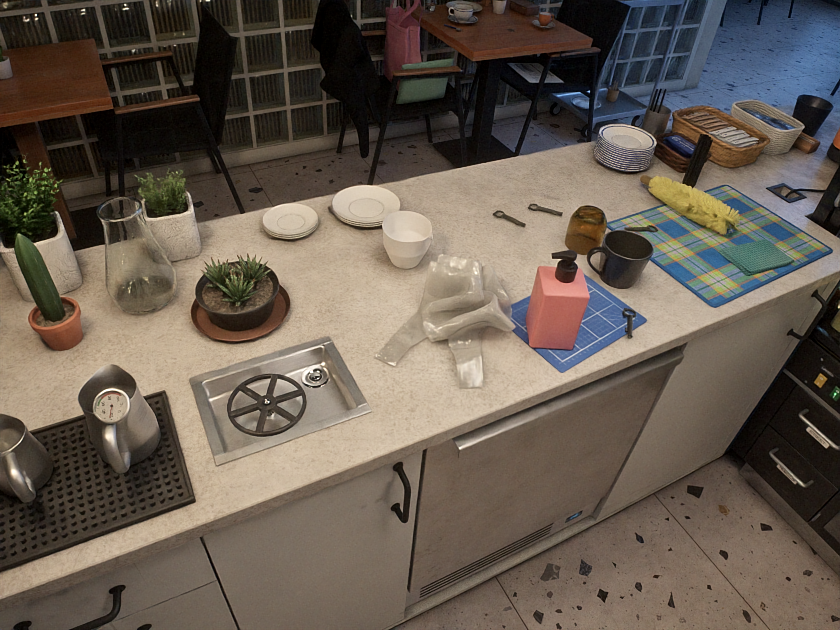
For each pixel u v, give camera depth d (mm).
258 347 1029
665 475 1744
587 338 1092
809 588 1681
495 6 3052
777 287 1247
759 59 5200
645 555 1738
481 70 3134
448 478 1092
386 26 2890
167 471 837
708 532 1803
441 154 3457
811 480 1662
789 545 1781
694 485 1925
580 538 1768
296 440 895
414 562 1270
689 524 1820
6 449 805
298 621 1191
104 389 826
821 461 1620
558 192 1471
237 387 972
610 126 1604
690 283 1230
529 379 1014
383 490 1008
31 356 980
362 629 1386
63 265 1064
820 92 4712
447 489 1119
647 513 1841
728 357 1380
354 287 1160
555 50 2822
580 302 989
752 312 1213
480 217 1367
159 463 845
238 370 986
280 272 1180
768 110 1785
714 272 1264
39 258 899
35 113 1999
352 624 1336
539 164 1570
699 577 1695
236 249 1226
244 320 1027
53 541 749
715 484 1931
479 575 1568
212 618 1019
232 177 3138
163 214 1135
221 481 836
